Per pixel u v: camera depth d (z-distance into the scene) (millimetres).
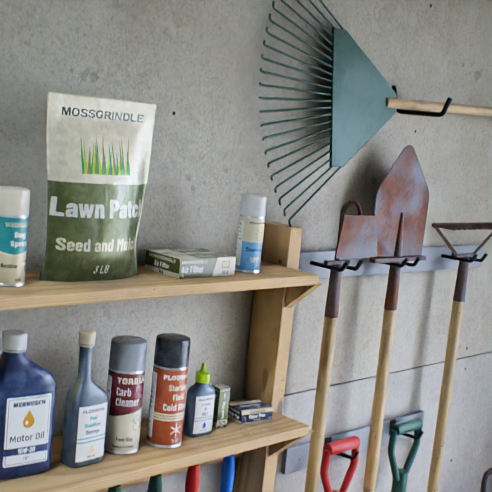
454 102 2361
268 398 1901
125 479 1486
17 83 1448
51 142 1406
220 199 1815
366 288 2225
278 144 1909
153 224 1701
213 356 1880
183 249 1694
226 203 1829
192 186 1755
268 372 1899
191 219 1768
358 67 1987
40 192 1513
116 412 1550
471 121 2436
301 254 2003
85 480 1435
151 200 1688
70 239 1435
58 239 1434
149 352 1750
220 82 1760
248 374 1942
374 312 2267
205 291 1571
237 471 1975
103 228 1458
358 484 2351
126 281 1506
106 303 1654
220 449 1640
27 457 1419
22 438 1407
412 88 2217
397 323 2350
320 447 2059
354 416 2284
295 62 1903
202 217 1789
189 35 1684
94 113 1453
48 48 1477
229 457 1864
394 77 2158
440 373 2550
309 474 2069
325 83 1983
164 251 1644
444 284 2482
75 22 1505
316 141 1922
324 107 1930
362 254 1985
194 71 1708
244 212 1711
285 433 1767
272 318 1886
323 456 2121
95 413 1485
